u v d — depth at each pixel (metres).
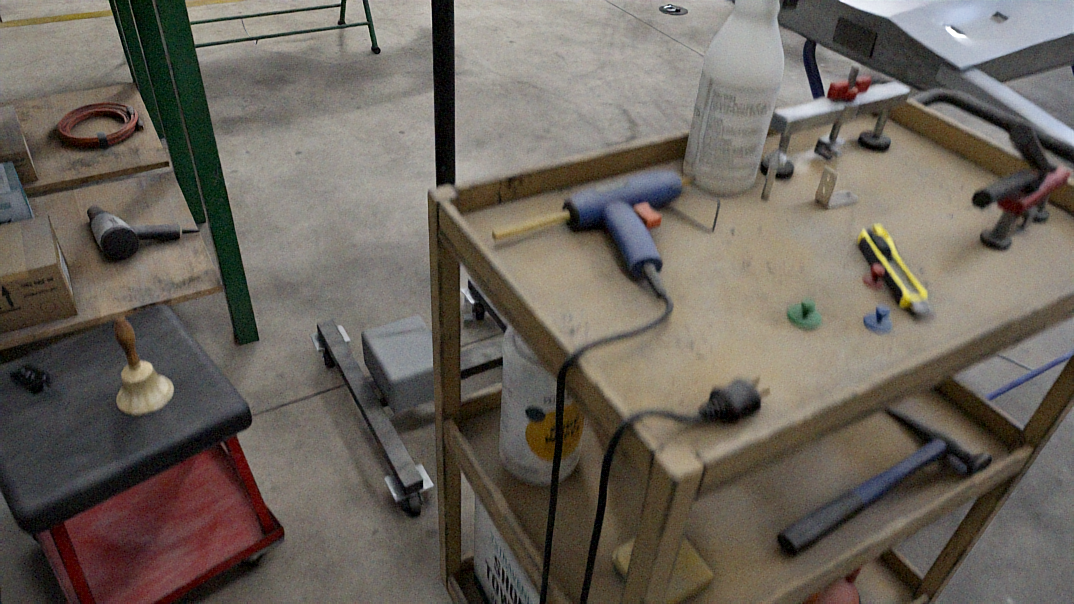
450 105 1.372
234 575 1.460
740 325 0.759
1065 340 2.140
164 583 1.360
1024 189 0.866
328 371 1.885
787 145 0.970
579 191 0.935
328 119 2.888
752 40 0.839
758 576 0.933
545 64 3.400
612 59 3.488
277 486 1.620
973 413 1.156
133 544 1.415
